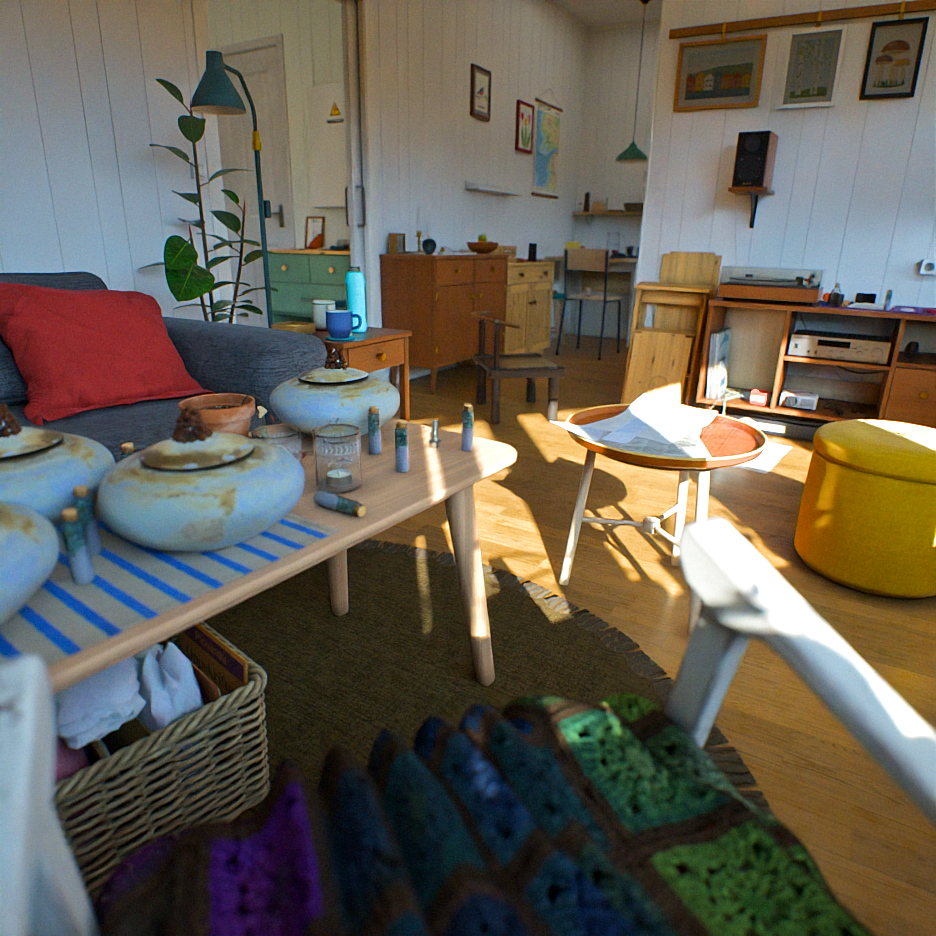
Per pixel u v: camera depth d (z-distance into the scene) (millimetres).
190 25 2445
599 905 425
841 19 2748
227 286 2819
